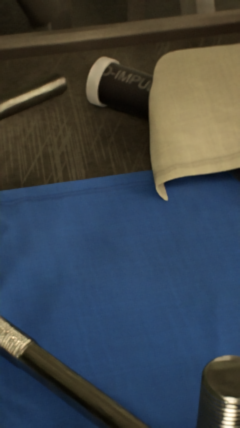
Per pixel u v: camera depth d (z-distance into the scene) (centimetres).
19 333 32.0
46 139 44.6
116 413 29.0
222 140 39.9
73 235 38.4
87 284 36.0
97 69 45.2
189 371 32.2
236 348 33.1
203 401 19.8
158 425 30.4
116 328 34.0
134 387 31.7
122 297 35.3
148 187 41.1
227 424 19.7
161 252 37.5
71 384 30.1
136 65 50.5
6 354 31.9
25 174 42.2
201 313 34.6
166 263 36.9
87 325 34.1
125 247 37.8
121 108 45.4
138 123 45.7
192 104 41.1
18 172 42.3
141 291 35.6
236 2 287.2
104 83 45.1
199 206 40.0
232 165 39.2
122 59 51.1
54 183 41.6
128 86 44.4
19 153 43.6
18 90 46.0
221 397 19.2
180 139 40.2
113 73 45.0
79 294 35.5
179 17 62.2
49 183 41.6
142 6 230.1
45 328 34.0
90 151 43.7
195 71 42.0
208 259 37.1
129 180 41.6
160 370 32.3
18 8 285.3
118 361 32.7
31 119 46.1
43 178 41.9
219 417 19.6
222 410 19.4
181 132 40.4
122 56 51.4
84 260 37.1
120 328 34.0
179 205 40.0
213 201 40.3
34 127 45.5
